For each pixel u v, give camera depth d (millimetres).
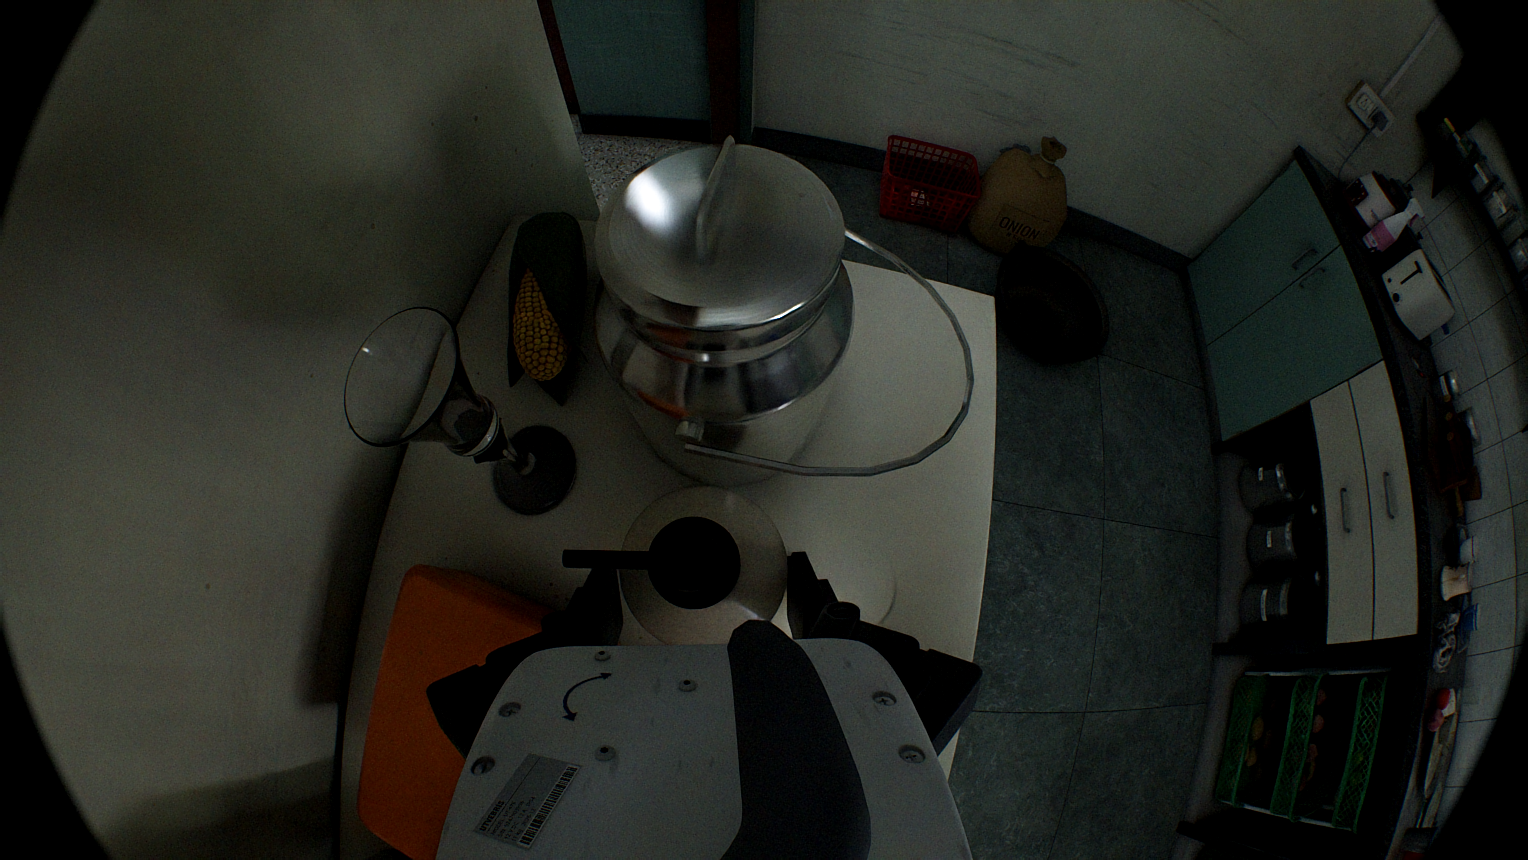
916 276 264
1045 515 1233
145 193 84
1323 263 808
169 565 123
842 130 1507
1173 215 1359
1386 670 461
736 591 174
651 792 68
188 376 134
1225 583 1129
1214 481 1282
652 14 1174
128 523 98
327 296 226
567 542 307
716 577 144
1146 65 916
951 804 67
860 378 355
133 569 98
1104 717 1033
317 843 188
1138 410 1358
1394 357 554
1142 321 1484
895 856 55
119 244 77
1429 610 339
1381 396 604
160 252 103
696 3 1128
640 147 1644
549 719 86
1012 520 1227
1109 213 1480
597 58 1344
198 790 101
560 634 134
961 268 1501
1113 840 887
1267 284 1066
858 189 1599
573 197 523
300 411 221
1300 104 712
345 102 187
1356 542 632
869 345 364
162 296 110
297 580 223
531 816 60
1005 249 1486
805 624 158
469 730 96
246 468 181
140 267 93
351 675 260
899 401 350
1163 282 1563
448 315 360
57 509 54
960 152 1437
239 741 148
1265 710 926
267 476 198
